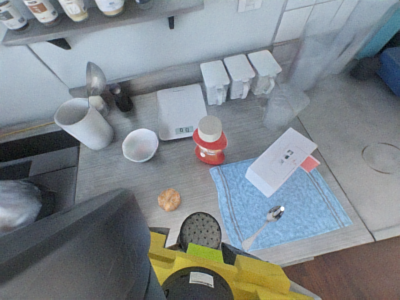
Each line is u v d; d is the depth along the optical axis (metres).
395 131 0.533
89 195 0.509
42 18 0.378
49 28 0.394
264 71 0.551
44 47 0.479
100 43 0.499
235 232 0.436
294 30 0.599
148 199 0.492
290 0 0.513
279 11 0.534
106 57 0.537
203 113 0.590
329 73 0.656
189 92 0.637
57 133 0.676
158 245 0.148
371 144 0.519
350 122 0.557
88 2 0.418
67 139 0.719
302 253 0.411
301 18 0.568
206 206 0.473
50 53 0.495
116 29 0.478
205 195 0.486
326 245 0.415
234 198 0.470
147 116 0.624
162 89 0.673
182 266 0.124
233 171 0.507
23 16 0.415
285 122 0.574
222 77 0.551
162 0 0.418
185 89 0.645
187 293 0.102
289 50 0.648
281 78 0.661
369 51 0.637
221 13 0.502
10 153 0.718
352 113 0.571
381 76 0.624
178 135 0.558
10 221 0.455
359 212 0.441
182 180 0.510
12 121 0.671
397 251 1.092
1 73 0.514
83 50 0.506
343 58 0.685
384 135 0.529
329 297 1.016
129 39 0.507
